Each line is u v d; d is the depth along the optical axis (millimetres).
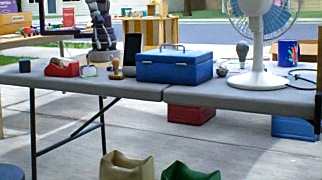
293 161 2836
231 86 1438
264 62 1908
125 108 4371
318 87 1210
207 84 1486
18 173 2665
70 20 4669
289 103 1212
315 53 3022
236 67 1806
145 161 2171
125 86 1519
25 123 3972
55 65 1749
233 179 2596
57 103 4699
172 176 2088
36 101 4832
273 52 3175
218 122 3767
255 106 1265
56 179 2698
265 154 2978
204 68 1518
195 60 1446
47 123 3944
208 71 1554
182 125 3721
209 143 3243
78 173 2778
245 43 1734
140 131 3600
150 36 6063
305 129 3189
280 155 2949
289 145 3134
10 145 3375
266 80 1384
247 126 3621
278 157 2914
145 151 3127
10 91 5434
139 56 1563
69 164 2936
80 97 4945
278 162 2829
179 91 1404
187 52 1556
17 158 3088
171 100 1419
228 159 2914
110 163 2141
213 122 3773
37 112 4350
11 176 2610
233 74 1652
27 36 3877
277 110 1232
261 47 1424
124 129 3672
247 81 1395
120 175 2068
